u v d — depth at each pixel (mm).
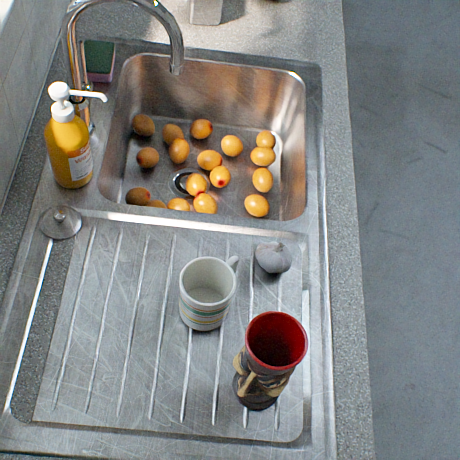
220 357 905
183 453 818
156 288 959
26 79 1069
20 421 819
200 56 1265
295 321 756
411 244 2192
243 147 1368
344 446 850
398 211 2270
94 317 920
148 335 914
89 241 990
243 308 957
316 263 1012
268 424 859
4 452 794
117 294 946
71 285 945
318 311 962
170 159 1325
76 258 973
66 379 862
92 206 1024
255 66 1268
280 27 1352
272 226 1044
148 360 892
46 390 850
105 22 1294
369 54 2762
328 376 901
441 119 2577
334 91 1256
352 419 873
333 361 920
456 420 1842
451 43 2877
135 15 1318
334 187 1112
